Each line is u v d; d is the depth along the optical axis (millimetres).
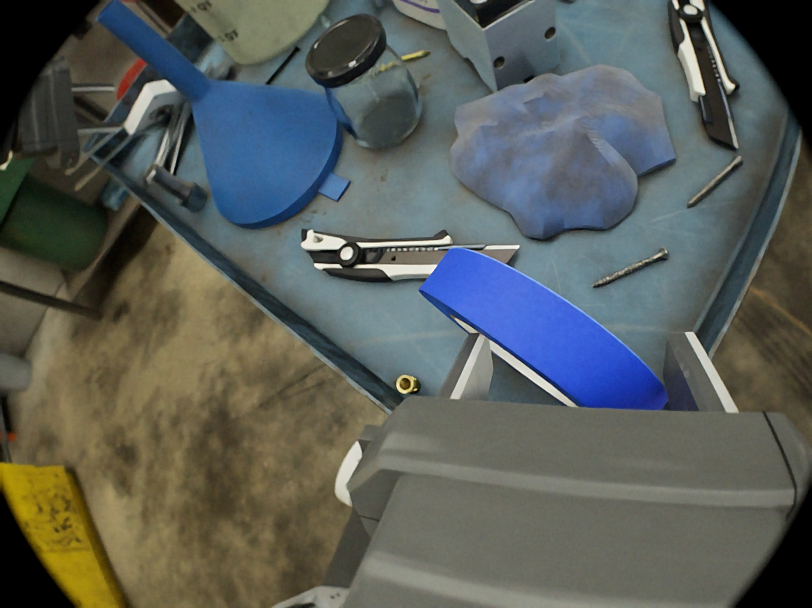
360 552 896
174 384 1526
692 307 214
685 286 218
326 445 1194
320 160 338
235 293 1519
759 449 66
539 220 249
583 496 72
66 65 320
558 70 289
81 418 1744
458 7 258
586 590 57
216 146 314
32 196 1413
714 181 221
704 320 208
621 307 230
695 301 214
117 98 1644
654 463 71
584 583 58
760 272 861
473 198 288
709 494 63
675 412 81
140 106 423
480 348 148
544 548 65
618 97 239
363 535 904
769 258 858
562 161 237
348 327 301
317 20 433
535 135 246
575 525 67
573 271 247
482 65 291
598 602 55
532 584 60
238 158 318
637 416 83
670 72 253
